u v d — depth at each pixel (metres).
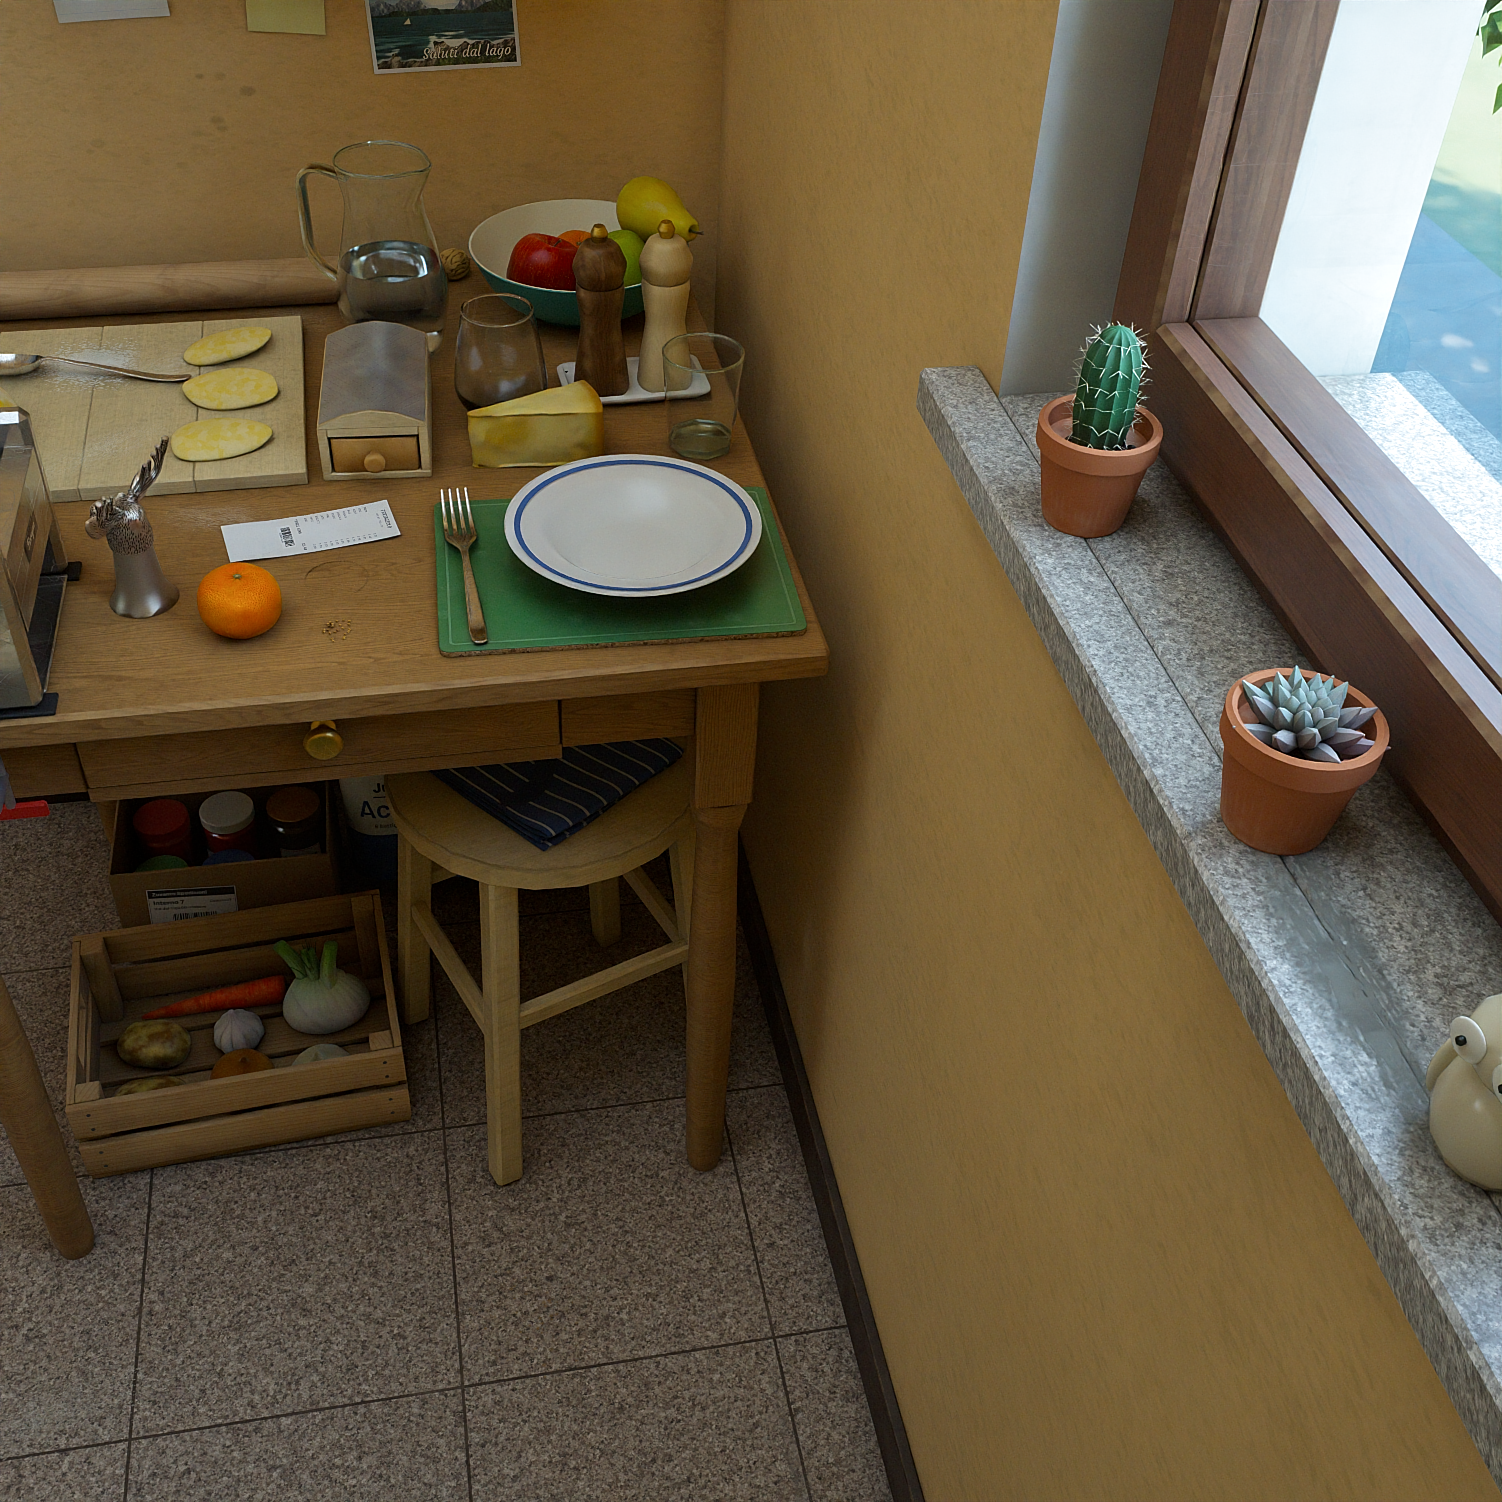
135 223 1.776
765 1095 1.925
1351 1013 0.665
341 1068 1.780
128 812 2.076
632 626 1.329
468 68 1.739
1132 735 0.791
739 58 1.700
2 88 1.666
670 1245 1.771
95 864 2.157
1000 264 1.013
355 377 1.490
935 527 1.193
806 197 1.477
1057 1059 1.046
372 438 1.464
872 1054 1.538
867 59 1.250
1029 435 0.999
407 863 1.793
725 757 1.439
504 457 1.506
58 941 2.055
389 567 1.387
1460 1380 0.564
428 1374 1.650
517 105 1.774
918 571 1.245
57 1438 1.585
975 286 1.061
